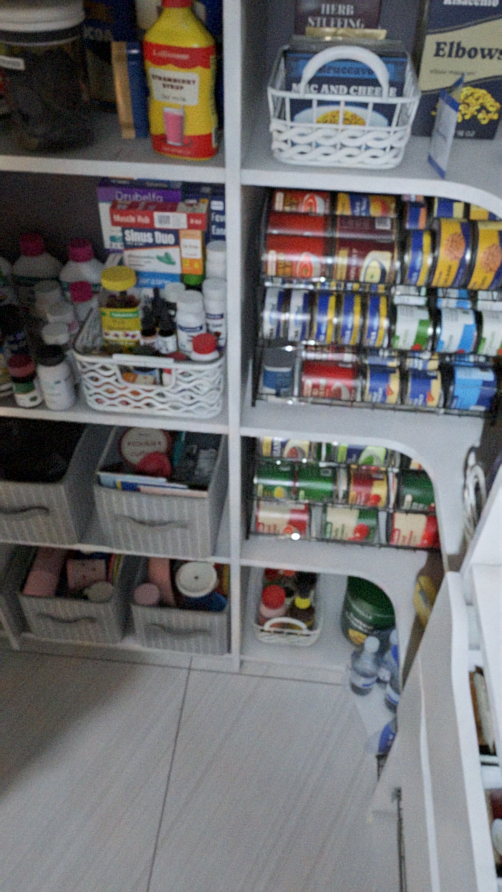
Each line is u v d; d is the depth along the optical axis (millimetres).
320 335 1066
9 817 1501
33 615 1654
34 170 884
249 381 1259
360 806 1530
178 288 1179
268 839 1477
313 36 852
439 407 1146
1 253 1372
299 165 868
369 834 1488
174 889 1404
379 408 1178
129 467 1494
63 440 1431
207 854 1453
